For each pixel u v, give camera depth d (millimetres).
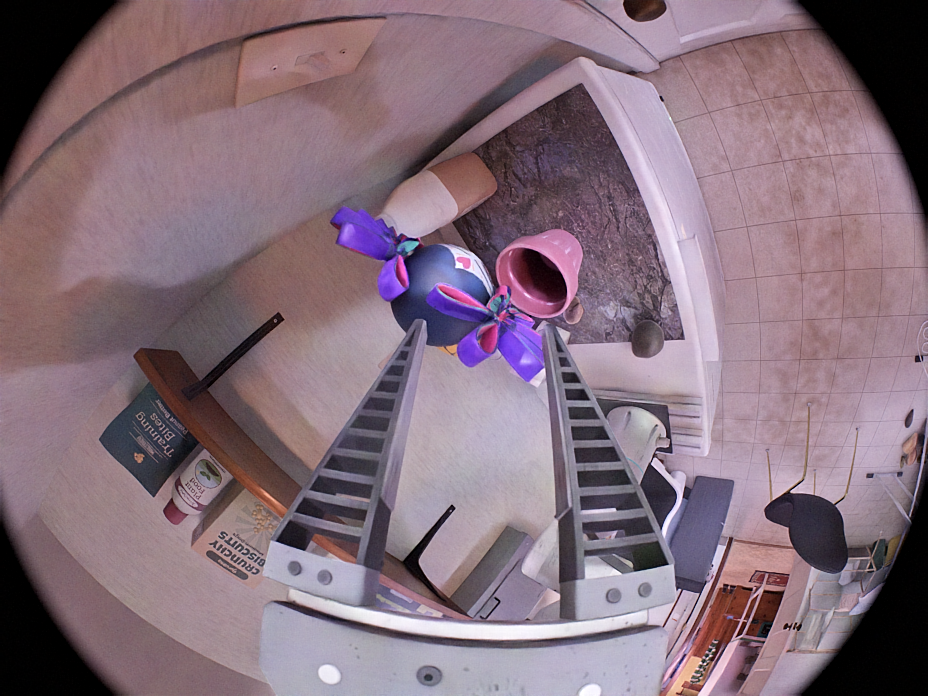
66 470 244
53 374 139
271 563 67
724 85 510
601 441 96
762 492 1390
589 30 253
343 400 670
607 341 630
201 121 130
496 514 939
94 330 195
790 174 529
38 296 75
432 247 152
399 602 549
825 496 912
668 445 586
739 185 722
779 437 1122
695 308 458
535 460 1053
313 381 631
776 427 1117
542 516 1085
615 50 366
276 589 523
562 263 444
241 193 282
